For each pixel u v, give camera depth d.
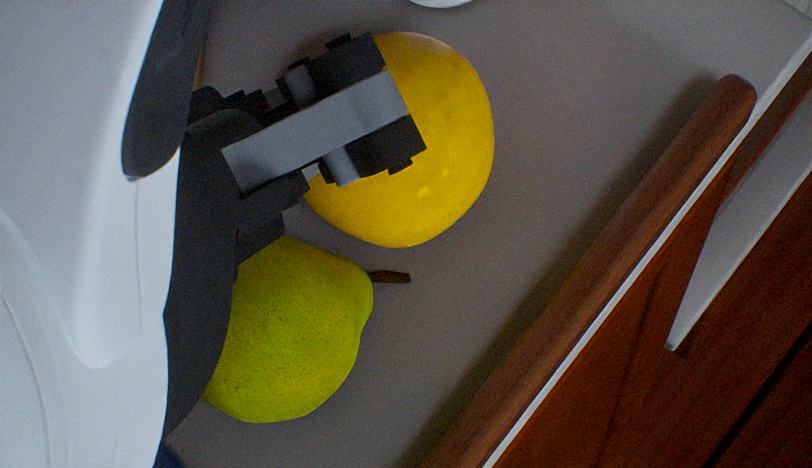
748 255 1.420
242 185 0.360
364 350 0.759
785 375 1.629
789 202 1.429
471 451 0.716
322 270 0.710
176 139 0.279
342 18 0.793
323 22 0.793
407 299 0.763
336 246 0.770
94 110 0.257
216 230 0.338
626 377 1.154
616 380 1.126
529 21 0.789
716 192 0.865
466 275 0.764
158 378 0.288
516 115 0.780
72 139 0.257
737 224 1.389
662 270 0.917
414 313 0.761
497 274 0.764
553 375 0.754
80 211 0.257
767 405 1.624
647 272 0.833
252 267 0.699
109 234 0.262
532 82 0.783
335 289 0.709
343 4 0.795
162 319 0.291
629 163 0.772
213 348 0.339
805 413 1.621
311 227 0.772
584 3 0.790
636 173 0.771
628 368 1.131
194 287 0.324
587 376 0.957
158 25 0.261
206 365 0.338
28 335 0.249
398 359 0.757
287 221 0.773
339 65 0.365
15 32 0.259
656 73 0.781
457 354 0.756
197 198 0.335
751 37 0.783
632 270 0.752
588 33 0.787
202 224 0.333
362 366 0.757
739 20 0.785
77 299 0.257
